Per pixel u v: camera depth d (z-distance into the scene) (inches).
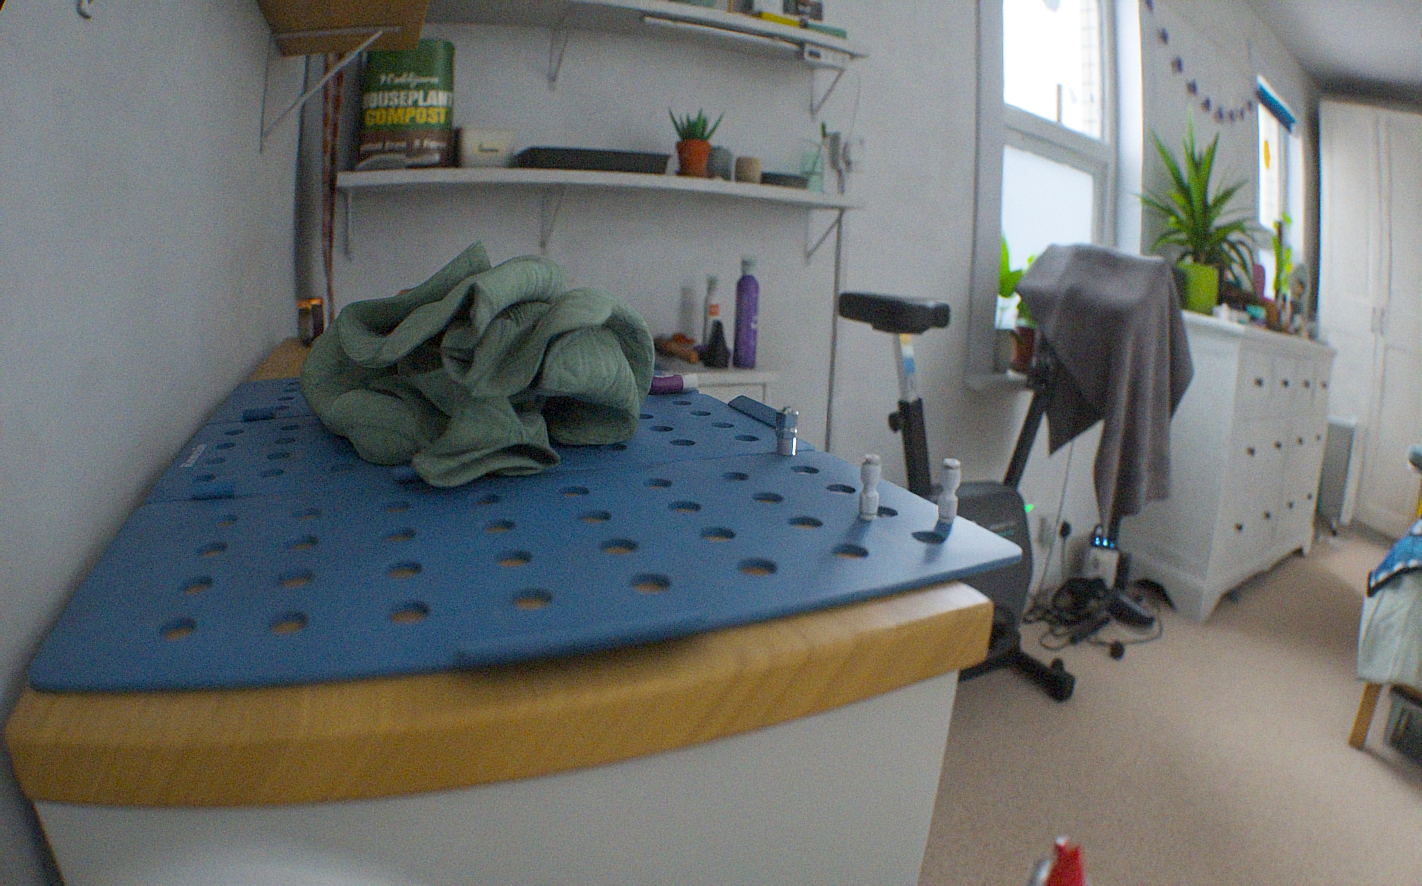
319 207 55.13
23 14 5.97
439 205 60.03
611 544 13.86
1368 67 109.01
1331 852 44.84
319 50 36.81
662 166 60.04
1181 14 100.84
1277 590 103.11
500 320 15.42
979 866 53.50
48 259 8.95
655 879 10.70
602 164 57.82
